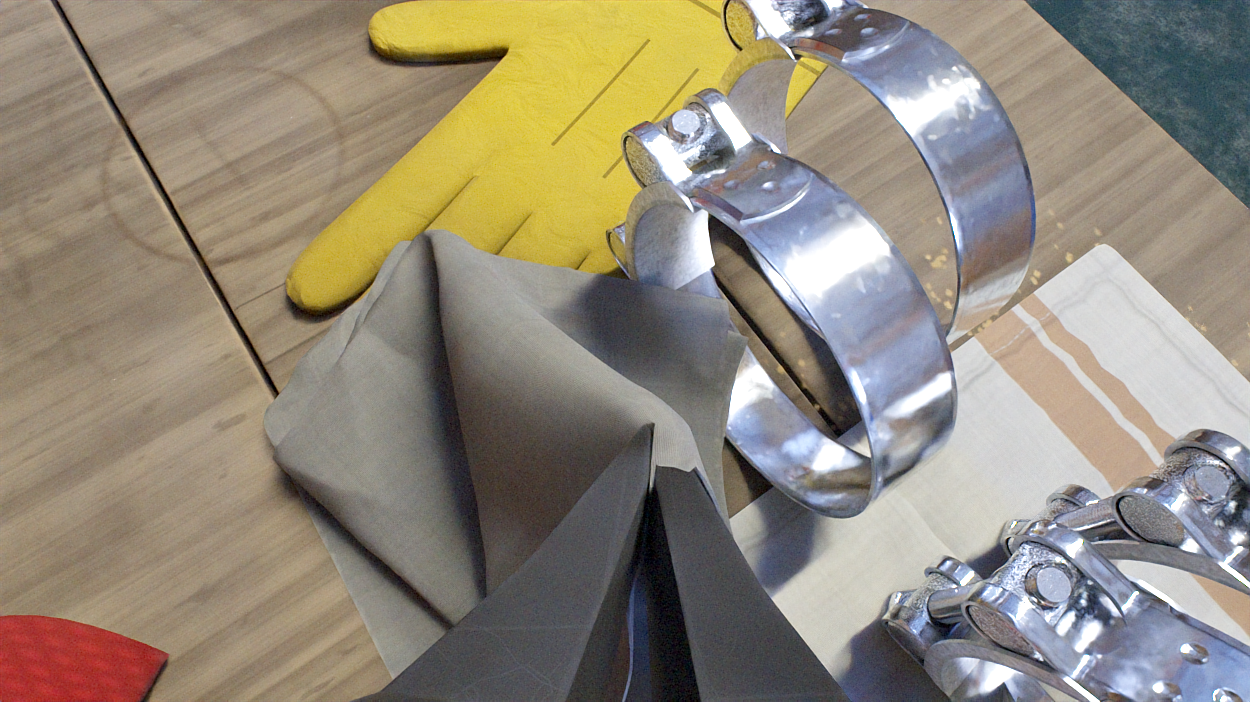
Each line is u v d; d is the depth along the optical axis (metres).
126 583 0.206
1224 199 0.269
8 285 0.234
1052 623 0.142
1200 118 1.429
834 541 0.218
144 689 0.190
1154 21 1.510
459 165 0.250
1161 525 0.152
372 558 0.210
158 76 0.265
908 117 0.158
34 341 0.228
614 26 0.275
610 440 0.125
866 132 0.271
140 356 0.228
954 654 0.168
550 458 0.141
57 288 0.235
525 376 0.143
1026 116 0.278
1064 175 0.269
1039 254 0.257
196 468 0.217
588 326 0.220
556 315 0.219
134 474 0.216
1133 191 0.268
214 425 0.222
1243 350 0.248
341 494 0.199
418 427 0.205
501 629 0.074
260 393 0.226
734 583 0.083
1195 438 0.157
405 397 0.205
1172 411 0.237
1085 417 0.235
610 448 0.125
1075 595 0.145
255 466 0.218
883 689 0.204
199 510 0.213
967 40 0.289
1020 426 0.233
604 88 0.266
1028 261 0.177
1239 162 1.397
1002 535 0.219
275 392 0.233
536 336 0.148
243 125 0.260
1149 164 0.273
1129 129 0.278
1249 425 0.237
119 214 0.245
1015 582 0.144
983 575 0.216
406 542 0.199
